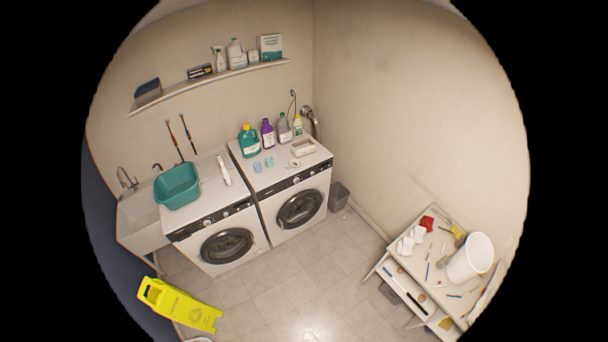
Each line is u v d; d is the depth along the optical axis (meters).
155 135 1.426
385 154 1.637
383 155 1.663
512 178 0.685
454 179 1.126
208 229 1.302
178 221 1.147
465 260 0.769
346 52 1.486
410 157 1.414
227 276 1.796
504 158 0.723
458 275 0.820
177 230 1.129
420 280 0.936
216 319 1.452
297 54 1.759
